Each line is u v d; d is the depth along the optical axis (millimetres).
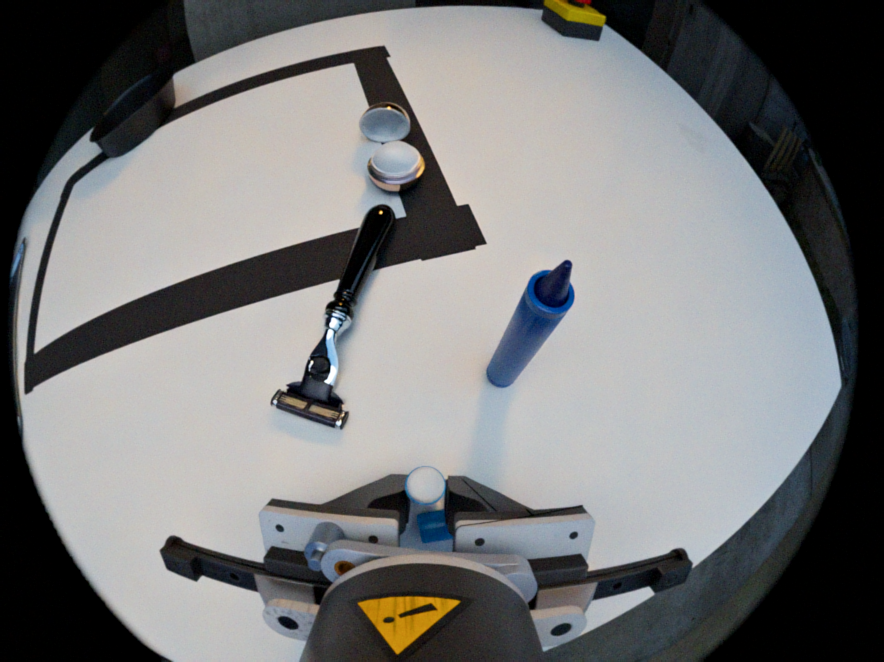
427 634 54
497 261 259
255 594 171
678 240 278
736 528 186
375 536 105
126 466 192
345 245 260
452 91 338
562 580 98
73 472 180
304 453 207
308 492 198
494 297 249
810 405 222
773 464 204
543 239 269
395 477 175
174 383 217
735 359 238
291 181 284
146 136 315
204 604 162
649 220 284
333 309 216
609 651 704
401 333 237
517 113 328
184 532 180
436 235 265
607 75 383
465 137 309
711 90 1047
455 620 59
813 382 231
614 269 262
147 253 256
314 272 251
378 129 299
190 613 156
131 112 338
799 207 1127
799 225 1148
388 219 247
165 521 181
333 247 259
